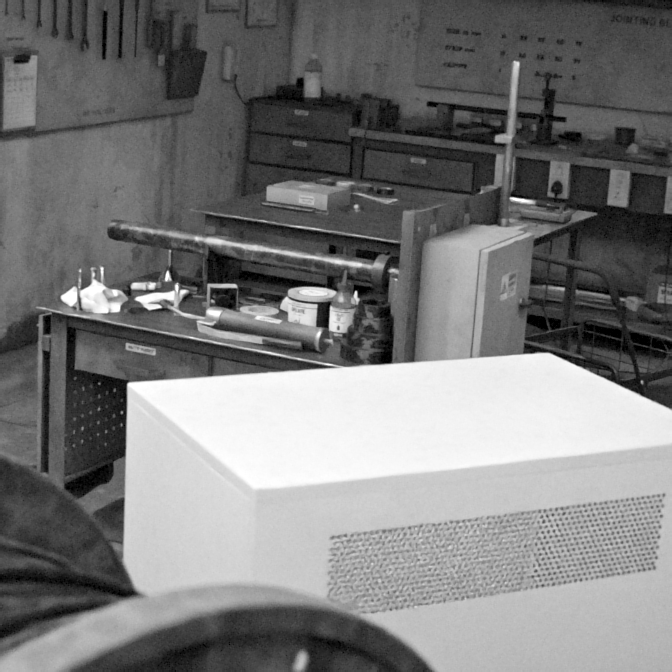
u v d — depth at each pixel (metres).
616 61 7.656
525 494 2.800
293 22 8.434
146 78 7.240
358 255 8.095
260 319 3.882
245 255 4.244
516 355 3.475
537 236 5.351
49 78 6.596
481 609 2.821
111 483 5.234
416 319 3.678
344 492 2.629
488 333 3.653
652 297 7.409
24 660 1.467
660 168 6.910
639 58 7.602
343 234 5.185
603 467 2.864
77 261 7.056
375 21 8.221
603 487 2.876
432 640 2.789
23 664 1.461
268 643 1.665
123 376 4.052
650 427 3.013
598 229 7.897
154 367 4.003
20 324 6.758
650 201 6.996
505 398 3.144
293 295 3.961
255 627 1.628
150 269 7.604
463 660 2.832
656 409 3.134
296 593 1.723
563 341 6.012
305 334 3.817
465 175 7.352
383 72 8.257
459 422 2.970
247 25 8.012
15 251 6.643
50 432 4.185
